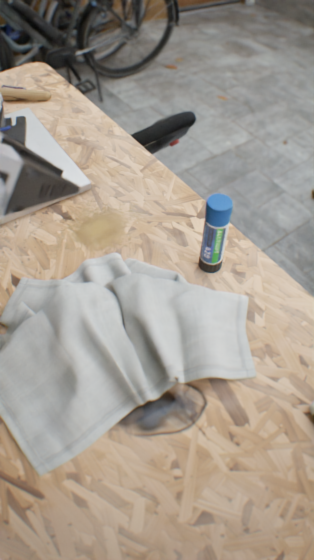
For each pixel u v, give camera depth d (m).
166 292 0.420
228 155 2.246
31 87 0.808
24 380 0.361
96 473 0.295
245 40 3.489
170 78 2.920
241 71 3.018
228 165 2.181
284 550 0.222
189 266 0.478
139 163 0.623
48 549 0.231
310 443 0.305
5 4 2.088
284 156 2.237
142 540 0.242
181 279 0.445
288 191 2.021
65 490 0.280
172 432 0.326
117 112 2.580
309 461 0.290
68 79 2.819
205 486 0.283
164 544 0.239
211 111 2.585
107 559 0.227
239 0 4.320
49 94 0.757
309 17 3.806
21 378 0.362
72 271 0.473
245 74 2.981
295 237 1.789
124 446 0.316
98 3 2.430
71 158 0.633
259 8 4.228
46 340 0.371
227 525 0.250
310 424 0.320
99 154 0.640
